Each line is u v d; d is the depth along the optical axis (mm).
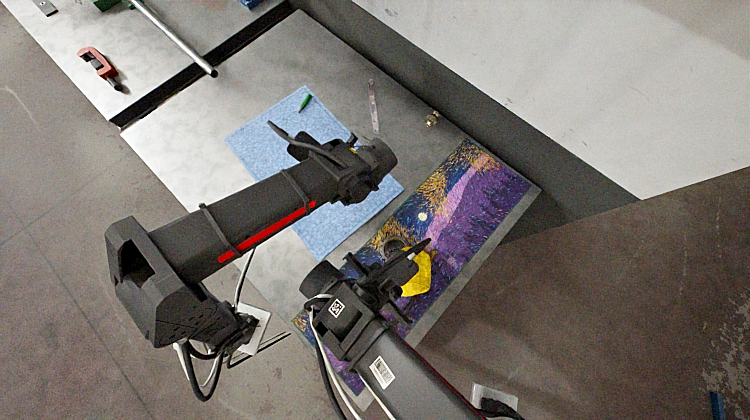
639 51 375
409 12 605
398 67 772
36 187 1629
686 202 1580
